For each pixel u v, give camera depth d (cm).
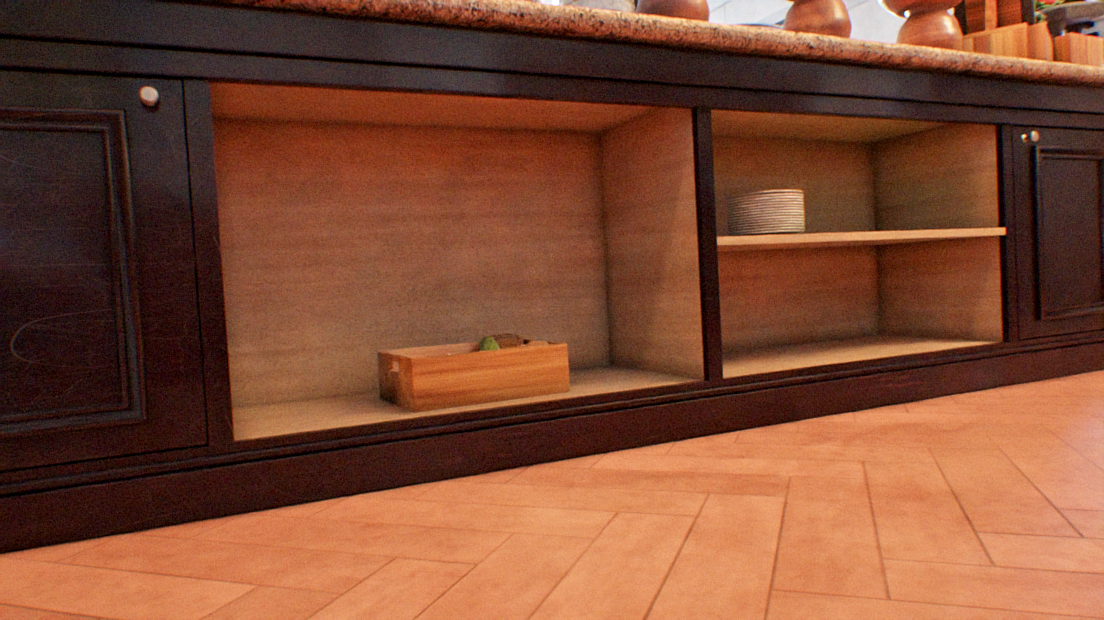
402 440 142.4
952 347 212.4
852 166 253.7
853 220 254.2
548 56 152.9
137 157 124.3
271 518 126.1
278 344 177.4
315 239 180.7
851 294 254.1
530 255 204.4
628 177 199.8
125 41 121.4
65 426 119.1
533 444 152.6
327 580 97.7
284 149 177.5
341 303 183.4
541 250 205.7
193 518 126.5
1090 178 233.5
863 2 930.9
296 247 178.9
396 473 140.9
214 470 127.8
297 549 110.1
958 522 106.3
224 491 128.5
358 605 89.4
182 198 127.2
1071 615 77.4
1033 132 216.3
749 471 139.0
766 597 85.5
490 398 159.4
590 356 212.4
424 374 152.6
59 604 94.6
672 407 166.7
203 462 127.9
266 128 175.8
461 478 145.3
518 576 95.5
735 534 106.4
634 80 162.1
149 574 103.3
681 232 179.6
